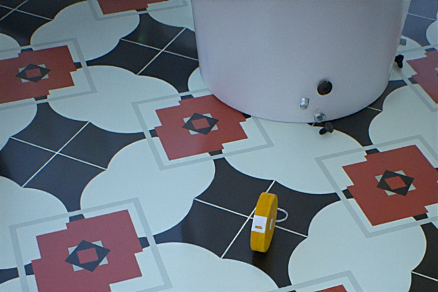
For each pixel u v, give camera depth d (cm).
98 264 63.3
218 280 62.3
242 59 72.5
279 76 72.3
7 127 75.9
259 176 71.2
